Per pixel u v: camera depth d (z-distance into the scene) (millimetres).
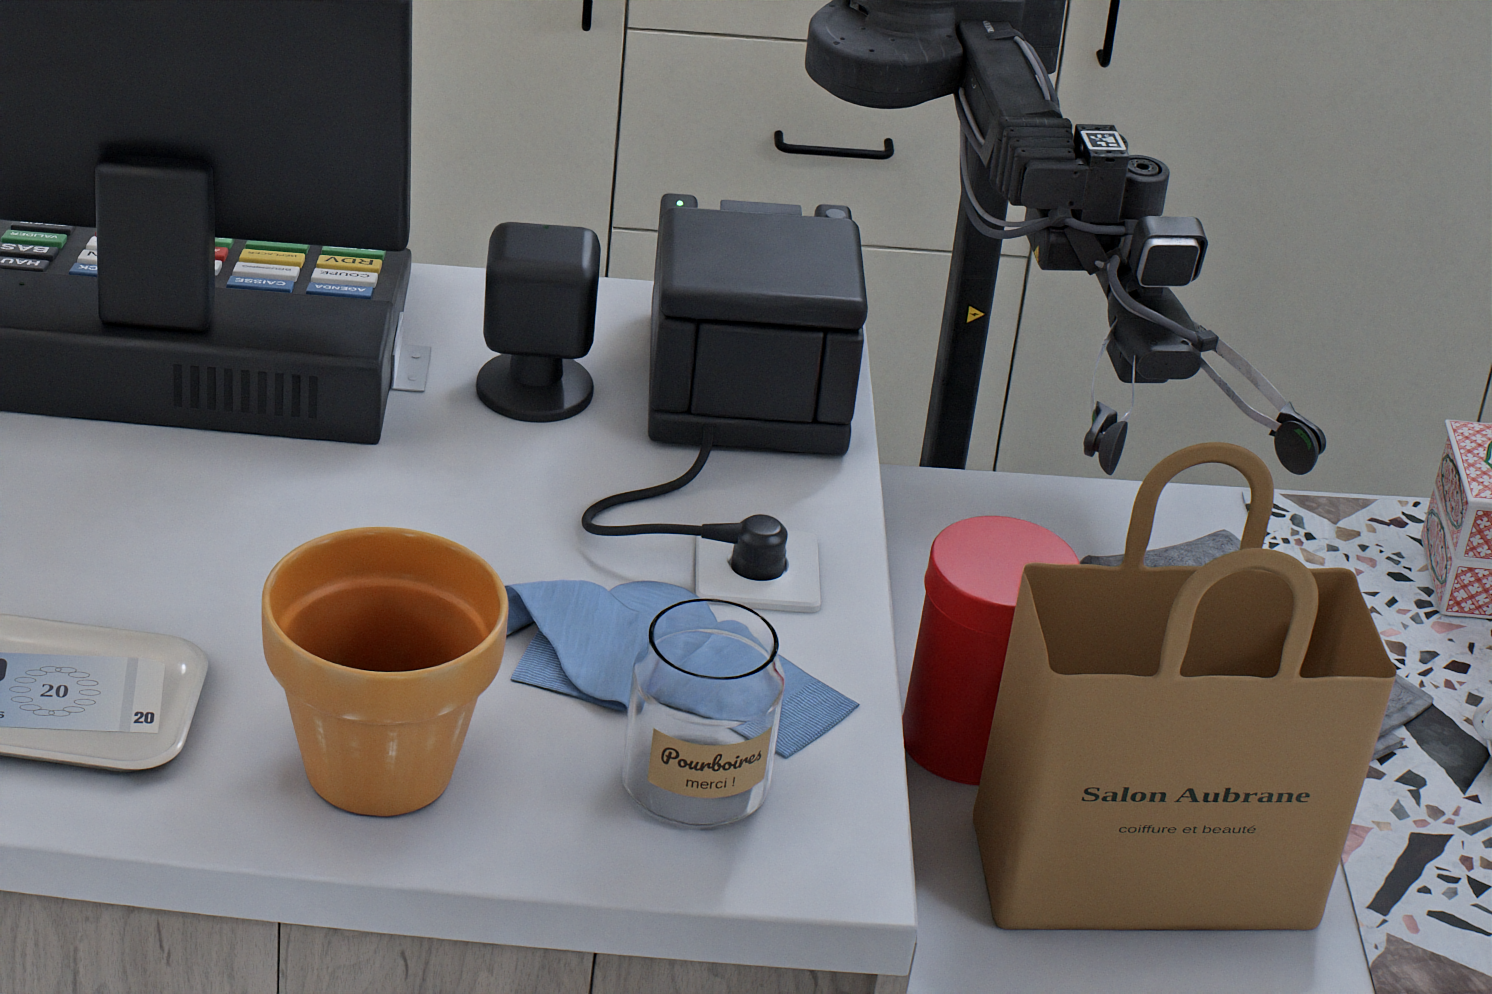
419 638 1604
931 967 1633
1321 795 1593
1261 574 1655
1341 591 1656
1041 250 2064
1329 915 1654
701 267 1861
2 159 1888
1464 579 1909
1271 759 1582
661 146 3117
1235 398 1908
